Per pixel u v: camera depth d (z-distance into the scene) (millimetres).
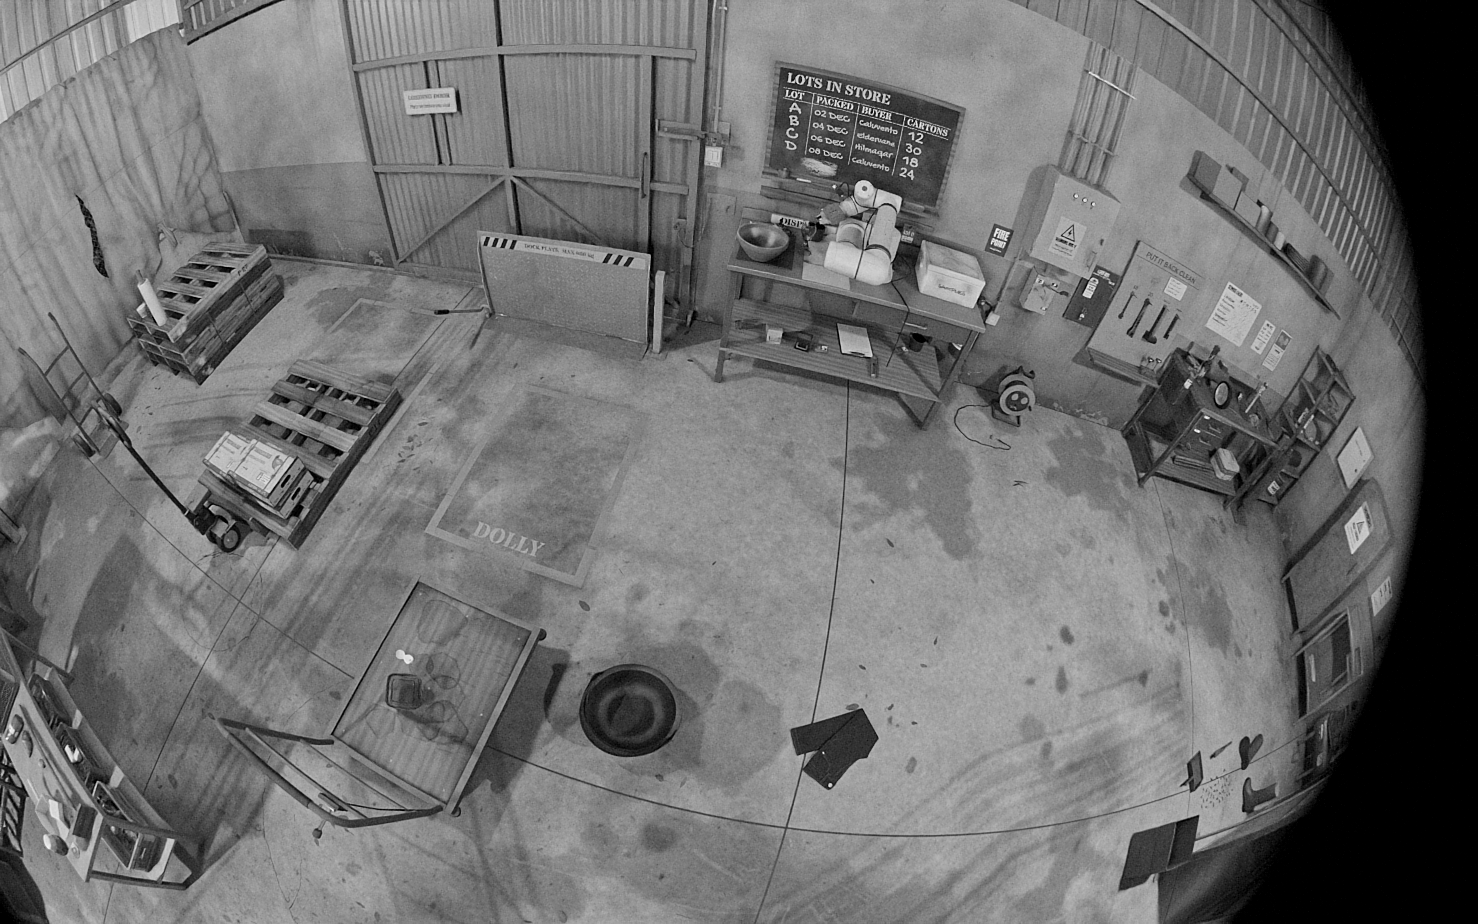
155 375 3455
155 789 1293
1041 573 2254
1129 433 2932
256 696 1839
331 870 1302
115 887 683
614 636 2222
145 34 2527
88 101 2210
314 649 2070
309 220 4263
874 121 2384
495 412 3167
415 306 3944
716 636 2211
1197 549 2084
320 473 2676
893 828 1475
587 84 2736
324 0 2622
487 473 2852
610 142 2969
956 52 1933
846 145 2544
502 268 3464
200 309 3215
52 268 2407
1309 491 1471
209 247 3832
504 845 1524
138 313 3149
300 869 1264
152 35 2559
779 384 3326
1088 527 2412
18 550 1997
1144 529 2316
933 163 2407
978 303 2785
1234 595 1698
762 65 2405
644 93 2643
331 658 2050
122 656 1771
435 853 1461
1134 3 1184
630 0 2303
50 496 2434
